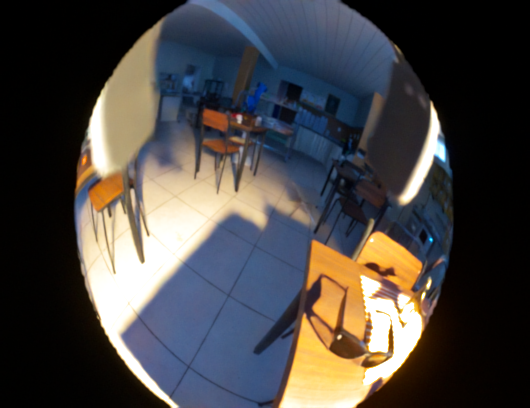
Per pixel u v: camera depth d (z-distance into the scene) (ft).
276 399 0.414
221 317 2.744
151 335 1.807
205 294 3.002
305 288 0.948
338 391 0.395
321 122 17.831
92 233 2.259
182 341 2.056
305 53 10.560
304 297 0.883
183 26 6.753
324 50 8.386
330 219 7.641
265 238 5.046
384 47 3.093
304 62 12.914
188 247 3.760
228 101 12.149
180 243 3.749
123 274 2.325
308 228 6.321
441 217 4.174
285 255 4.729
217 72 19.607
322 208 8.341
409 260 1.298
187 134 11.436
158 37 7.022
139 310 2.022
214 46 13.865
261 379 1.963
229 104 12.361
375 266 1.474
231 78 19.492
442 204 3.764
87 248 1.795
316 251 1.230
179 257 3.428
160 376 1.237
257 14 5.882
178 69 13.767
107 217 3.035
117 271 2.260
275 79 17.900
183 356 1.839
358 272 1.169
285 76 17.339
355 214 5.106
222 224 4.887
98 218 2.752
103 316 1.121
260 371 2.092
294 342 0.667
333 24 4.402
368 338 0.662
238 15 6.181
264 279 3.827
